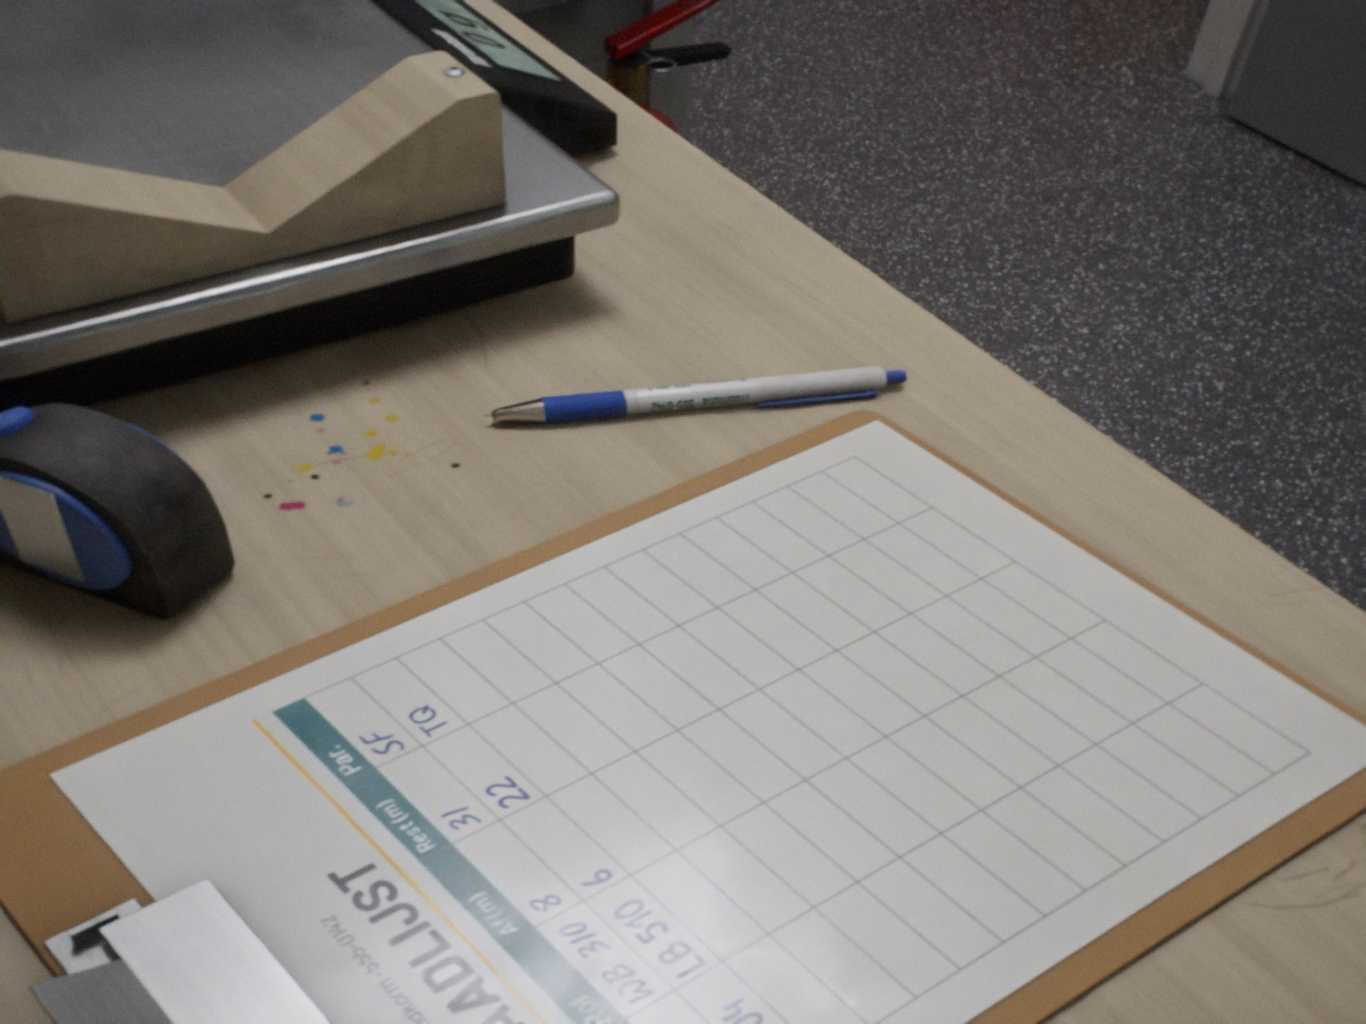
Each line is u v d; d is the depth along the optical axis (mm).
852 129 2374
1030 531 585
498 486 599
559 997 445
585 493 597
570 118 742
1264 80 2338
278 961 444
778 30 2584
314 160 602
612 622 546
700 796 495
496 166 620
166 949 445
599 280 696
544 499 594
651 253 712
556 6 1722
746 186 753
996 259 2144
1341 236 2203
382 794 492
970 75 2498
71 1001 427
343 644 536
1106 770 507
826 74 2488
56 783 492
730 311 683
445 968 450
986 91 2464
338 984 446
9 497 515
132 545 514
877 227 2191
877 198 2243
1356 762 513
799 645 541
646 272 701
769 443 621
